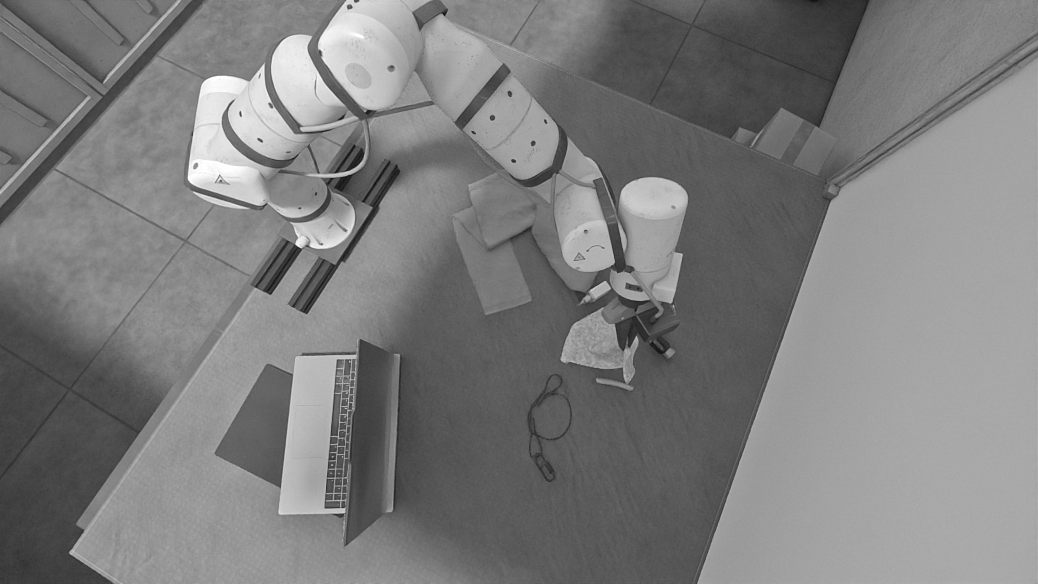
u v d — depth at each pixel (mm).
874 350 757
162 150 2017
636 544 945
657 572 931
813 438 798
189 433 1001
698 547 944
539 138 606
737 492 943
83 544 940
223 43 2179
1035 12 1063
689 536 949
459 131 1216
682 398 1027
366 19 444
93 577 1558
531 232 1137
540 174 634
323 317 1074
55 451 1669
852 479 673
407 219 1145
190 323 1803
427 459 989
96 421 1699
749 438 997
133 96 2094
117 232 1908
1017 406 503
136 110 2074
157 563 931
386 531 949
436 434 1003
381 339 1061
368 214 1099
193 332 1793
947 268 692
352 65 461
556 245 1102
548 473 982
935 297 687
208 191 686
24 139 1862
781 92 2117
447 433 1004
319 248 1070
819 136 1570
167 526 950
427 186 1171
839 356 837
